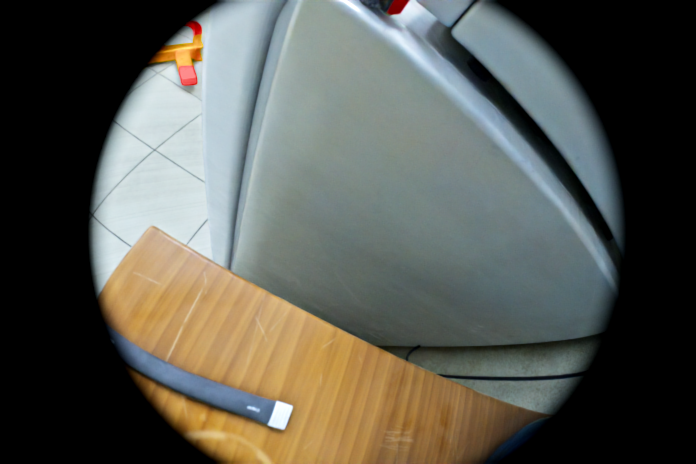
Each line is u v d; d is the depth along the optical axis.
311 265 0.385
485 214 0.183
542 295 0.239
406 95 0.134
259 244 0.391
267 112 0.176
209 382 0.097
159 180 0.764
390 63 0.123
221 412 0.099
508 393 0.359
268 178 0.241
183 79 0.878
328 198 0.234
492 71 0.139
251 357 0.116
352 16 0.110
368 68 0.129
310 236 0.309
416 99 0.134
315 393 0.124
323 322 0.142
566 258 0.186
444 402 0.160
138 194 0.712
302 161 0.206
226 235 0.415
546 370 0.327
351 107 0.152
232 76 0.159
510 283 0.242
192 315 0.110
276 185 0.246
